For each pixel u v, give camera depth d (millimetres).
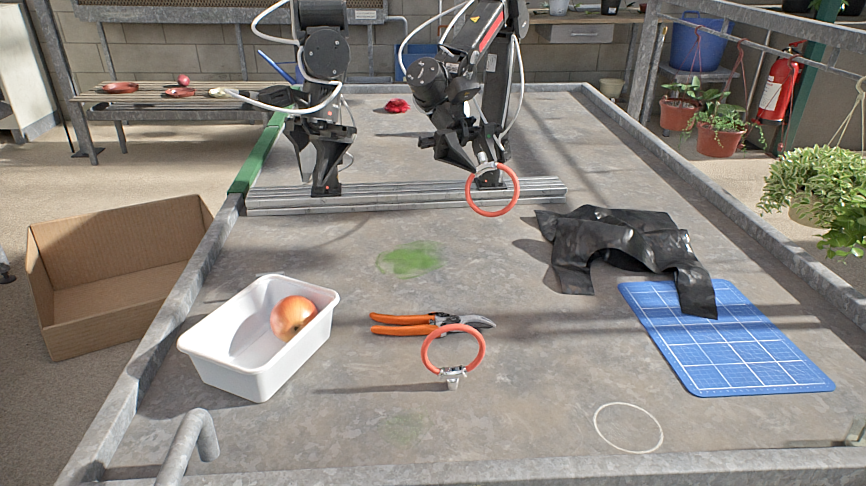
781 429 777
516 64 4285
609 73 4365
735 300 1037
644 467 679
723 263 1156
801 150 1444
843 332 964
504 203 1384
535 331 956
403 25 4024
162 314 934
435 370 817
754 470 680
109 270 2382
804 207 1371
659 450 742
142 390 814
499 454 733
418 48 4142
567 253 1144
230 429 766
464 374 823
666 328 963
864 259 2596
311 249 1191
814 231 2829
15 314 2182
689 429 774
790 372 872
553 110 2112
